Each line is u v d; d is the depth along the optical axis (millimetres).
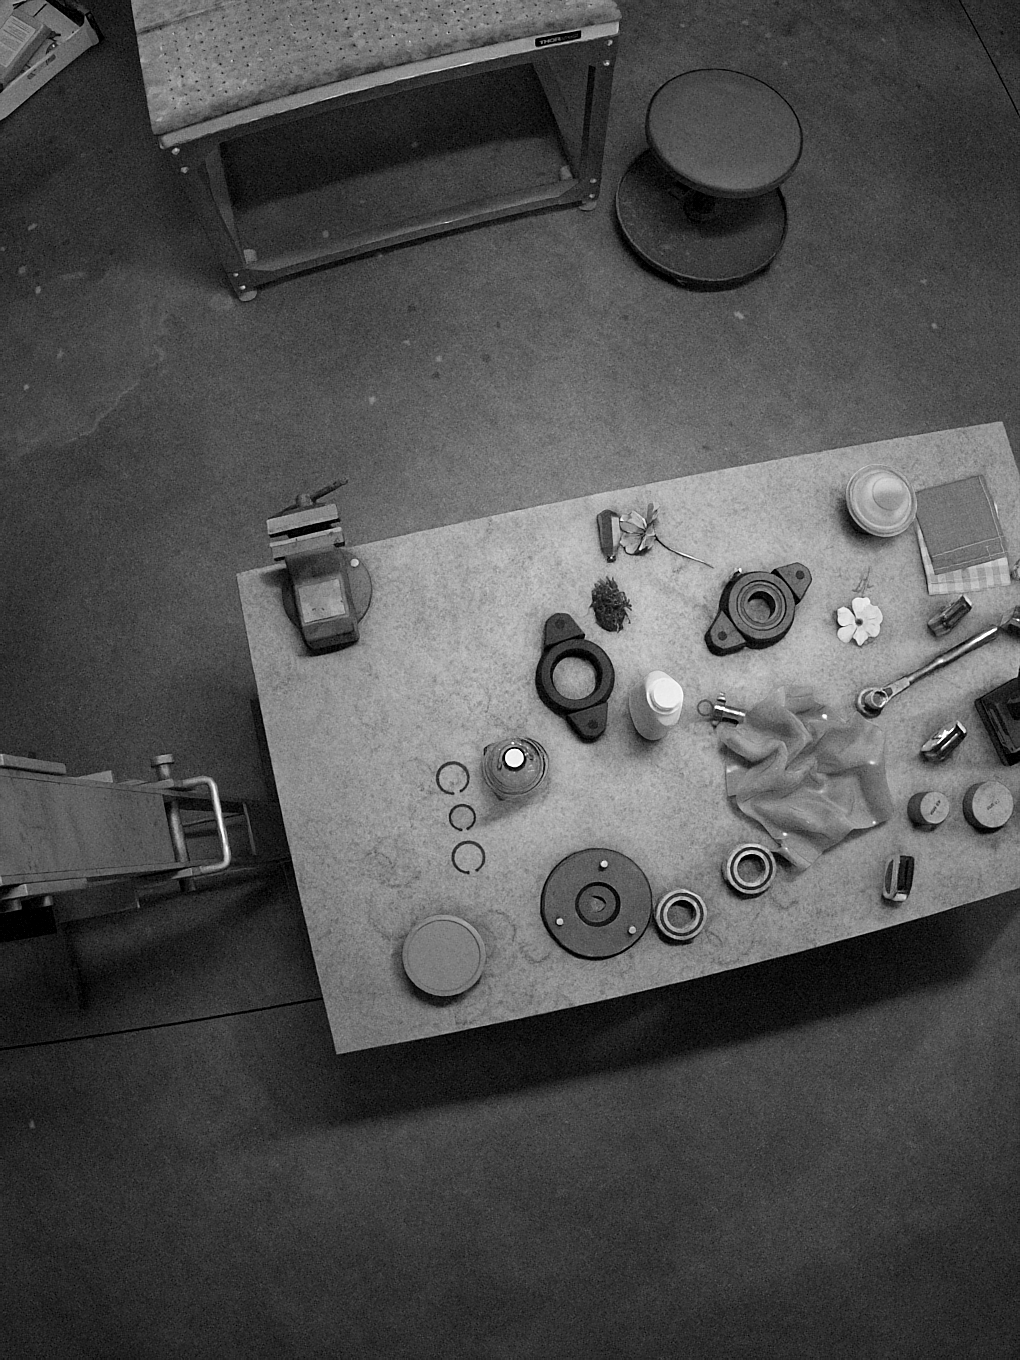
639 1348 2403
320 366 2669
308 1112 2477
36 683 2591
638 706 1599
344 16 1931
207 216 2256
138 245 2715
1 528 2634
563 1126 2470
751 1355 2396
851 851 1662
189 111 1910
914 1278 2411
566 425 2646
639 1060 2485
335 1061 2490
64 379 2675
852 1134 2458
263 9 1937
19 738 2577
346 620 1615
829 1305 2408
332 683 1696
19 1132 2471
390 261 2698
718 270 2608
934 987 2494
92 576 2618
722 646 1654
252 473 2641
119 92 2775
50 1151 2466
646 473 2632
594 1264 2430
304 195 2724
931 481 1724
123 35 2801
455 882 1663
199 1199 2453
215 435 2652
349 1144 2468
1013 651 1693
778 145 2233
